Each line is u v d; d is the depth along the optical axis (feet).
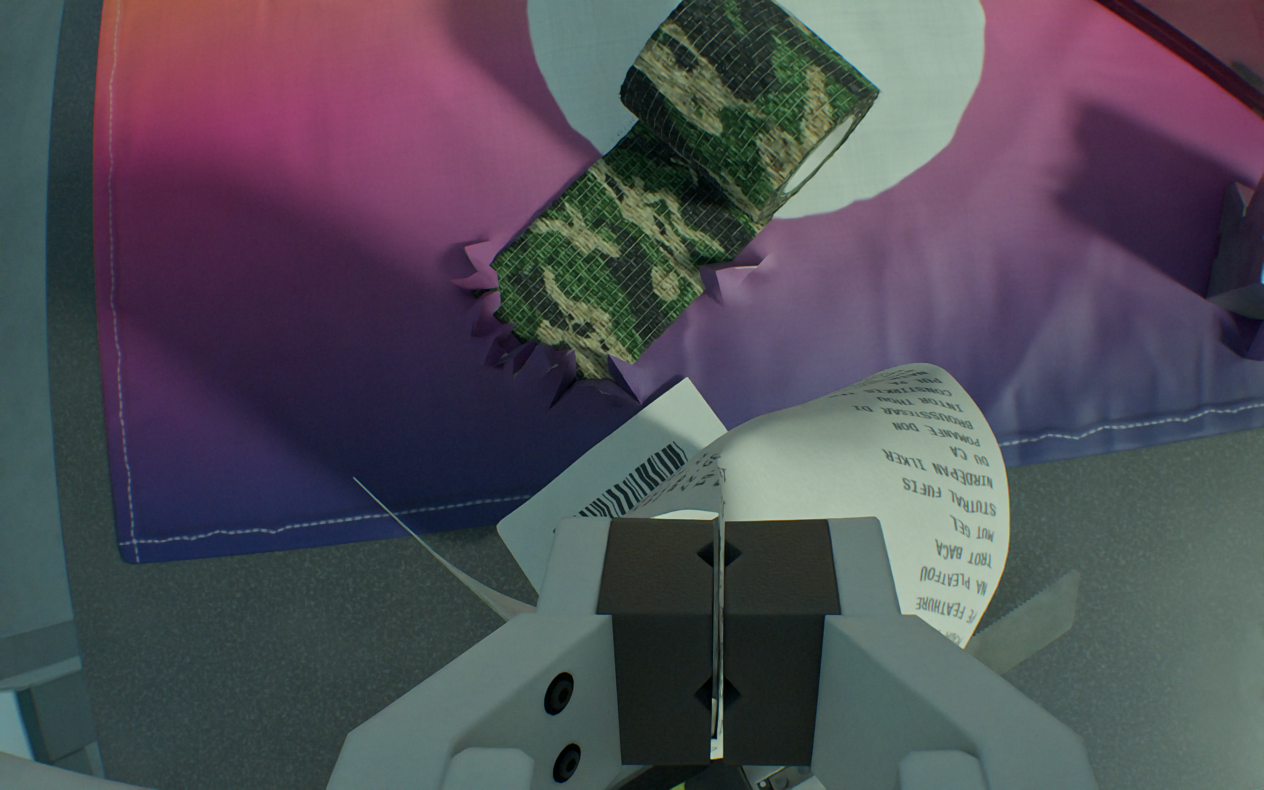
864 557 0.293
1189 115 0.955
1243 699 0.937
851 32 0.987
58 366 1.049
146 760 1.030
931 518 0.456
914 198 0.978
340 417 1.017
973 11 0.977
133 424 1.036
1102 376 0.959
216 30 1.042
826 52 0.852
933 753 0.216
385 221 1.018
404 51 1.022
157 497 1.032
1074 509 0.960
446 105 1.017
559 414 0.990
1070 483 0.961
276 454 1.022
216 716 1.024
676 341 0.992
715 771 0.916
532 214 1.007
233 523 1.024
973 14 0.977
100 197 1.048
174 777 1.027
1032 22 0.972
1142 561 0.953
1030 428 0.963
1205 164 0.953
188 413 1.031
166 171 1.041
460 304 1.004
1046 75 0.970
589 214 0.997
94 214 1.048
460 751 0.230
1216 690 0.940
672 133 0.887
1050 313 0.964
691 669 0.283
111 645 1.036
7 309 4.133
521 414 0.993
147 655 1.032
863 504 0.434
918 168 0.978
